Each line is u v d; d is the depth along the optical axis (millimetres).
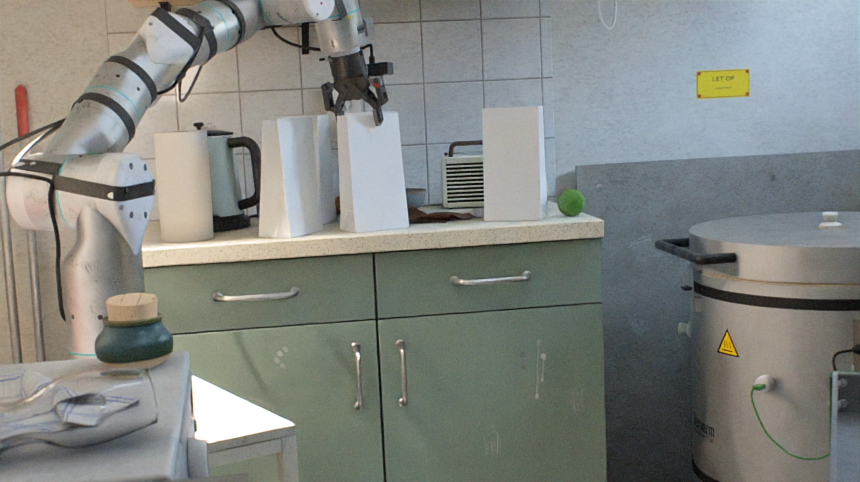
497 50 3130
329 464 2652
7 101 2961
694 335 2794
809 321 2514
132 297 1454
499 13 3119
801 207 3286
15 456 1106
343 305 2614
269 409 2616
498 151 2714
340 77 2587
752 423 2618
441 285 2642
